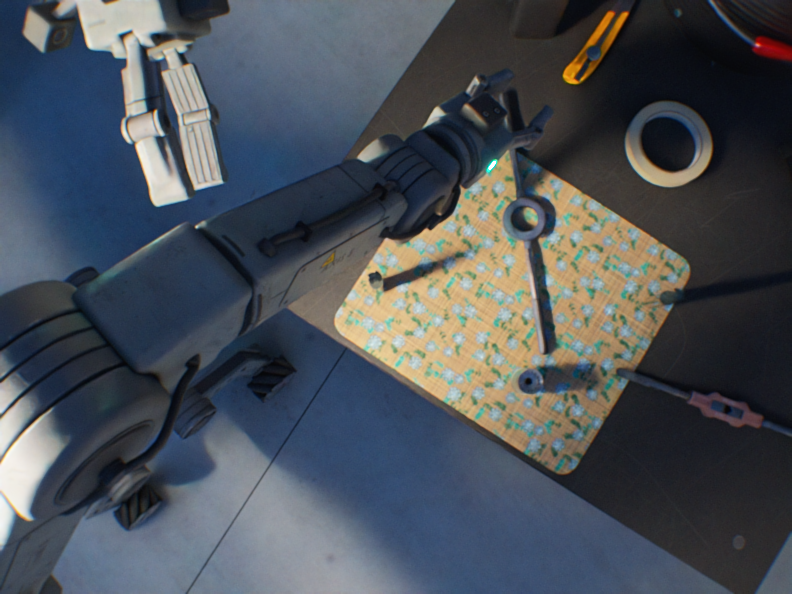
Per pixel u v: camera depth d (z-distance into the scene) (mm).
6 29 1707
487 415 770
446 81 819
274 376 1486
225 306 373
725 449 764
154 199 380
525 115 813
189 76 417
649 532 754
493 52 823
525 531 1546
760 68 777
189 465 1568
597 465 764
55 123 1672
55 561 488
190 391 1265
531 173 803
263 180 1649
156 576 1537
